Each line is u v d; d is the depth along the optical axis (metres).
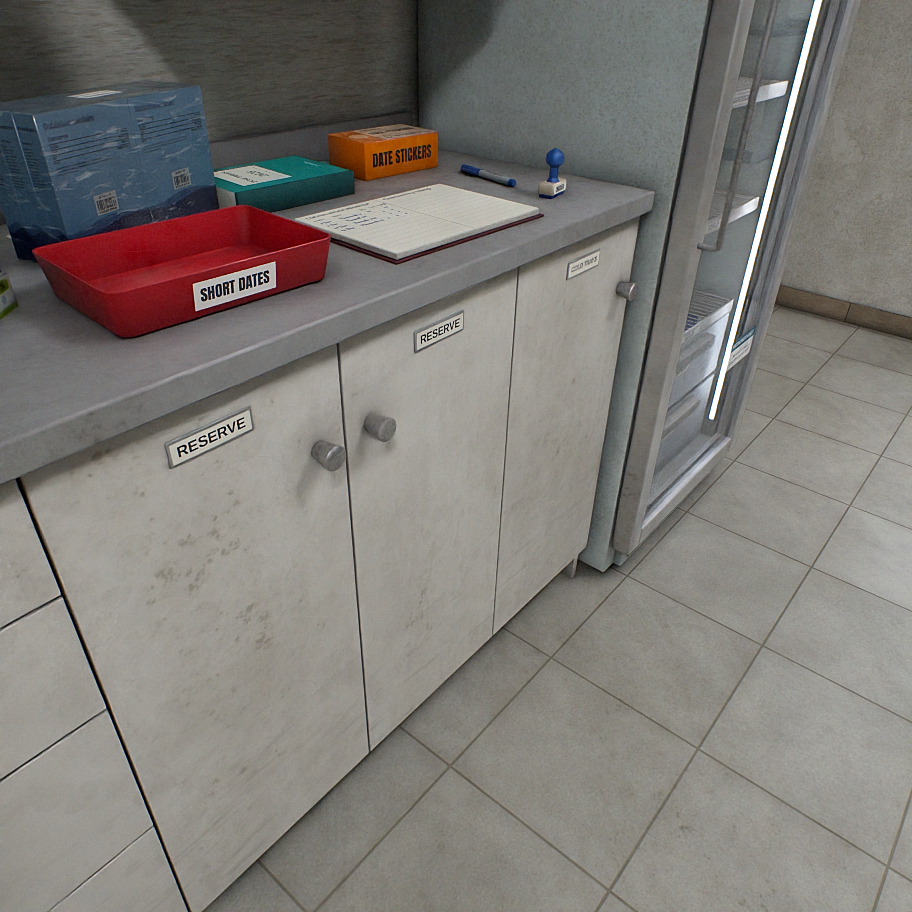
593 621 1.605
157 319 0.688
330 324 0.742
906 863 1.178
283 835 1.193
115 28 1.000
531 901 1.117
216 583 0.783
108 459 0.625
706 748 1.346
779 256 1.693
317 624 0.956
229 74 1.151
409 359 0.896
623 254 1.244
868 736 1.375
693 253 1.251
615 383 1.456
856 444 2.246
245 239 0.906
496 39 1.307
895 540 1.862
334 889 1.125
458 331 0.951
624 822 1.225
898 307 2.911
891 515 1.950
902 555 1.814
